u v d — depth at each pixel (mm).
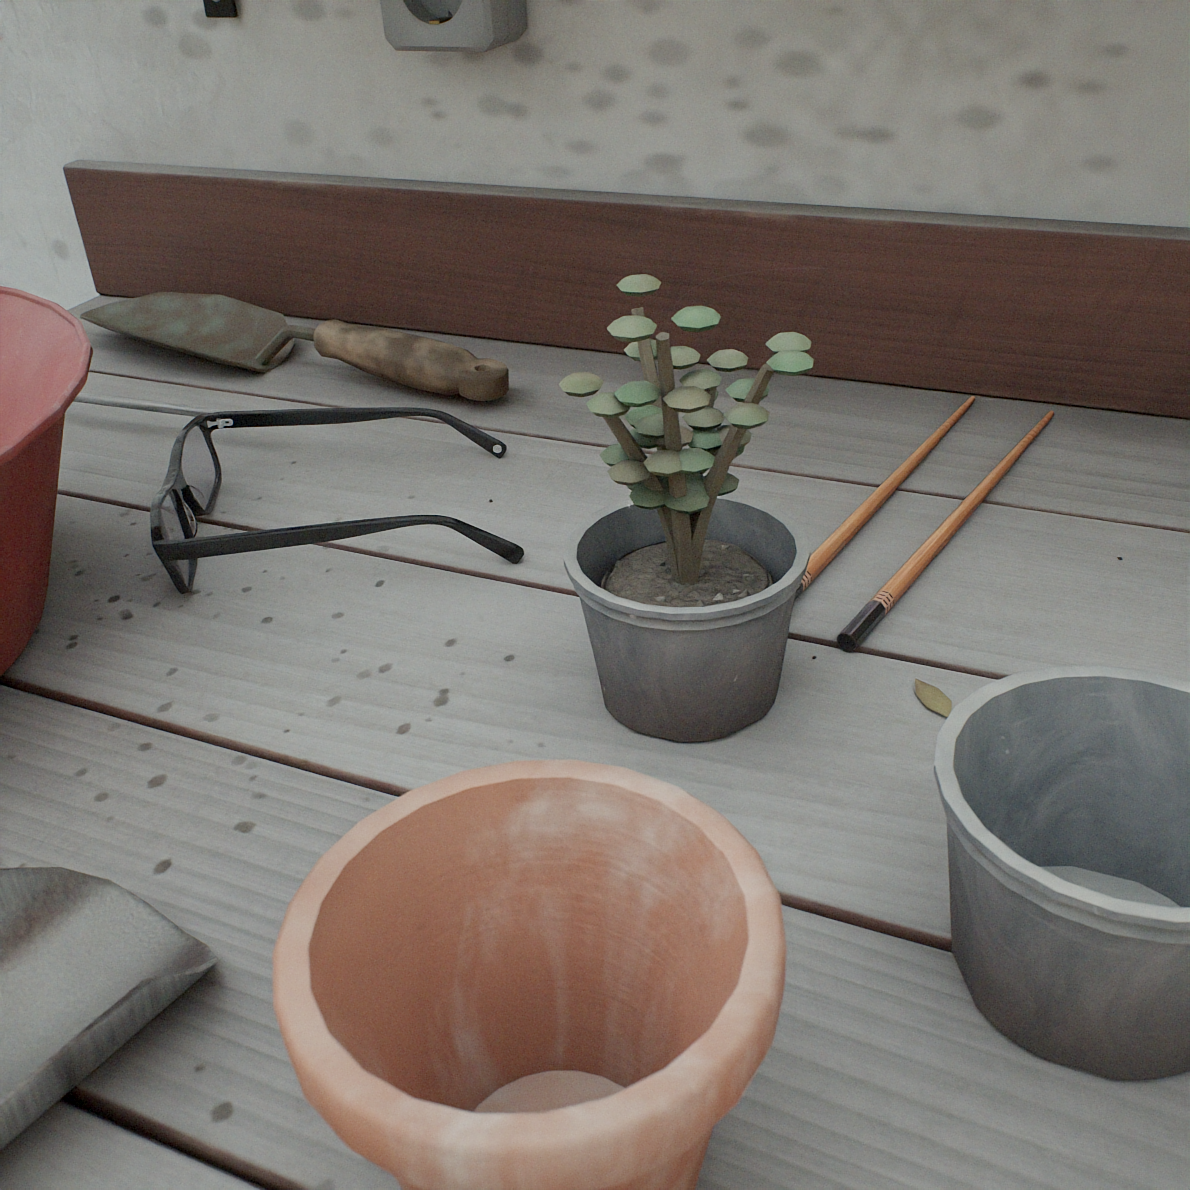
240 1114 311
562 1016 302
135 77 802
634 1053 296
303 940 244
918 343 649
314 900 253
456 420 609
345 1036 239
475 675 465
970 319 631
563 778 281
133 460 643
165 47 781
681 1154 239
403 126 739
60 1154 305
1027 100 594
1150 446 593
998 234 605
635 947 286
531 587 522
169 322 785
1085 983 286
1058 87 585
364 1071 218
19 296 538
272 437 658
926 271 629
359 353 687
